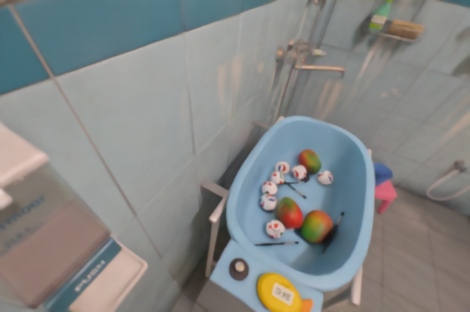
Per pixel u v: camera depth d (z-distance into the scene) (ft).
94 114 0.811
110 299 1.000
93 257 0.759
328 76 4.711
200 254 3.549
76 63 0.681
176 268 2.638
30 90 0.605
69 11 0.609
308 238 2.226
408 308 3.655
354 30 3.967
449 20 3.302
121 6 0.733
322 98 5.095
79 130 0.783
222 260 1.551
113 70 0.806
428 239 4.615
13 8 0.511
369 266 4.094
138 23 0.816
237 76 1.877
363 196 2.126
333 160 3.023
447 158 4.560
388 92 4.327
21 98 0.594
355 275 1.639
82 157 0.841
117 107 0.892
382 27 3.746
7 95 0.567
